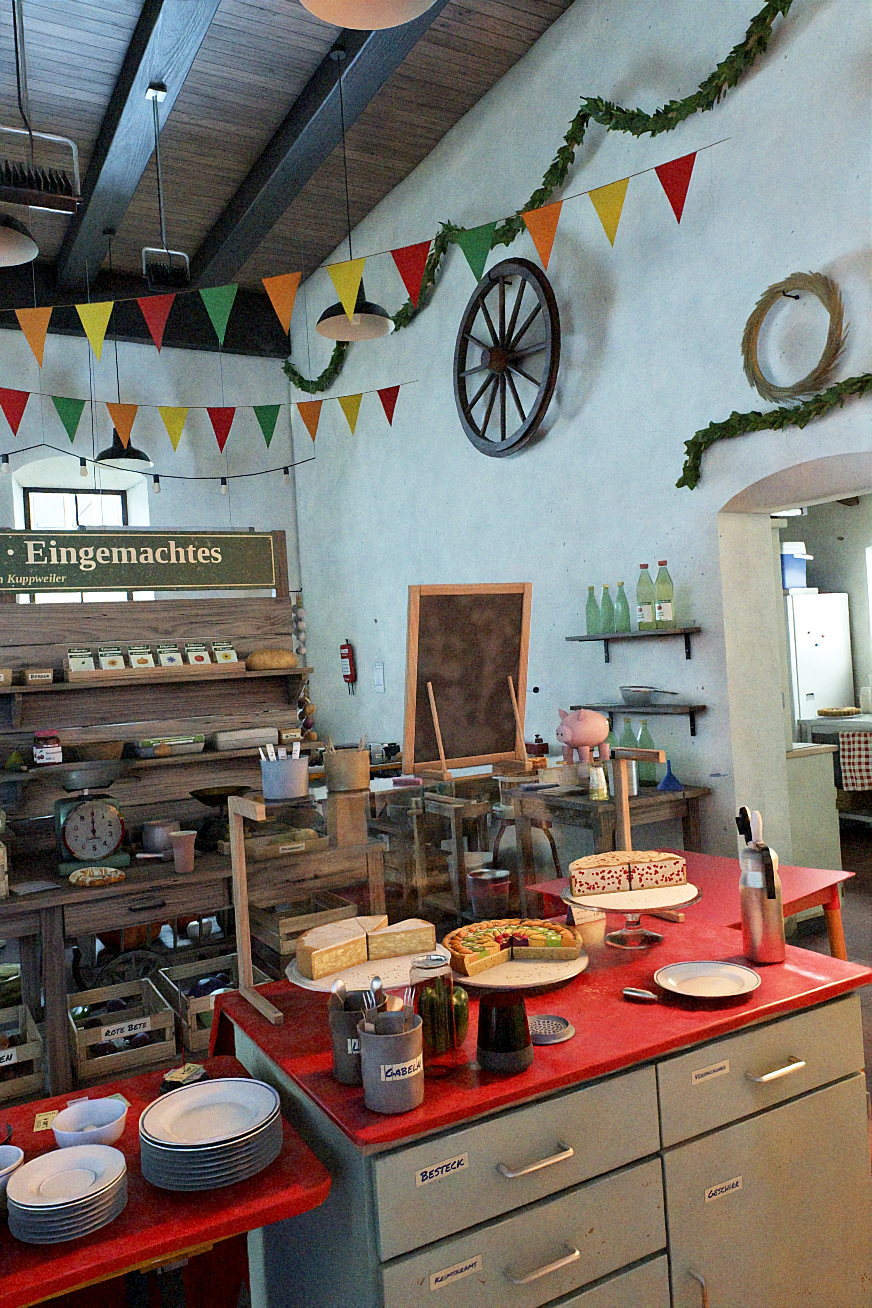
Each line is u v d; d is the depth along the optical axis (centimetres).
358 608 727.7
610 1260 148.8
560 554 501.5
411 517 645.1
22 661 352.7
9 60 487.0
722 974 179.0
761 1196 164.9
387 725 695.0
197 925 407.8
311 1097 142.3
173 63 465.5
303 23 473.1
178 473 783.5
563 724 217.3
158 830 334.3
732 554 411.1
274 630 400.3
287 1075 153.6
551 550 508.1
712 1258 159.0
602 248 461.3
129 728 370.5
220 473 800.0
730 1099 162.3
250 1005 181.1
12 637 351.3
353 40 468.4
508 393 536.7
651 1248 152.9
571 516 492.1
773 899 185.8
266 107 541.8
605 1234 148.5
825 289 342.1
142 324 759.5
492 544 558.5
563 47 479.5
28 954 351.9
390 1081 133.4
